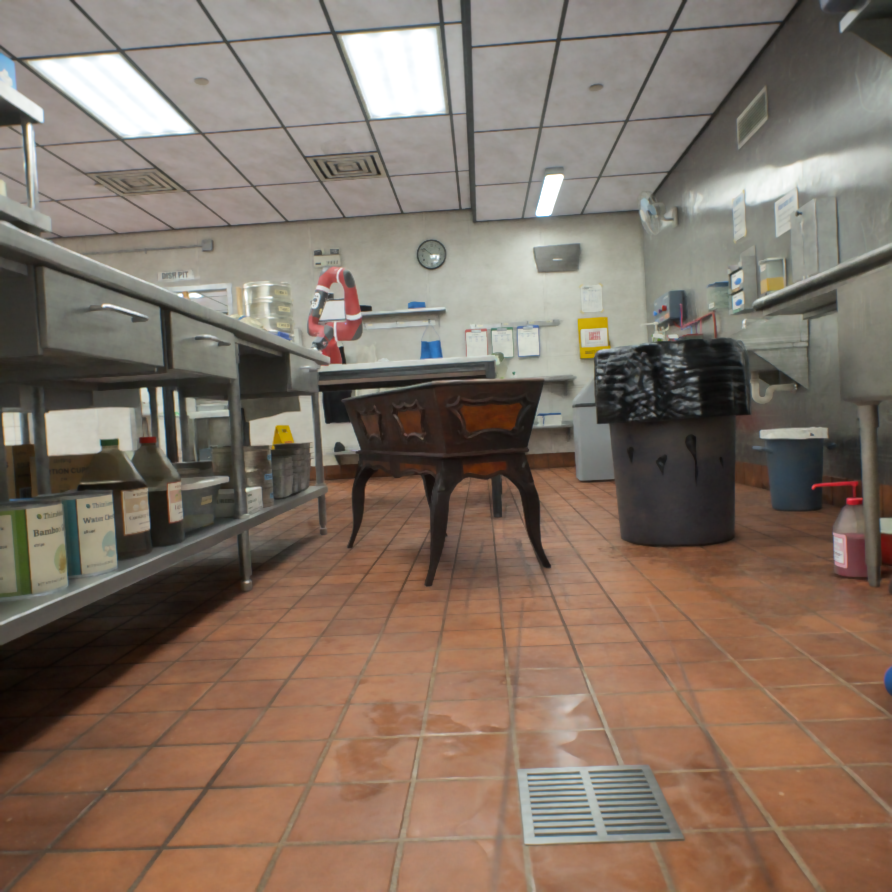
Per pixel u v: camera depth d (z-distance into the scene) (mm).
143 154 5756
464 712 1371
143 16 3878
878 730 1199
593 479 5855
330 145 5790
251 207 7260
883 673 1445
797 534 3016
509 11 3776
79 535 1583
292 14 3940
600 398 3005
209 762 1222
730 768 1101
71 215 7184
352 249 7805
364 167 6316
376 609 2180
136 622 2189
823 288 2231
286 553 3273
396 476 2886
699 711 1314
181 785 1147
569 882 854
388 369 4086
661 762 1132
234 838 988
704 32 4101
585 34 4049
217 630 2047
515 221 7720
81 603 1465
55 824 1051
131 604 2433
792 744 1167
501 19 3847
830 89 3580
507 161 5973
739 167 4835
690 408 2763
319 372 4115
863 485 2112
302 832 993
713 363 2771
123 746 1306
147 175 6223
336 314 5256
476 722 1322
